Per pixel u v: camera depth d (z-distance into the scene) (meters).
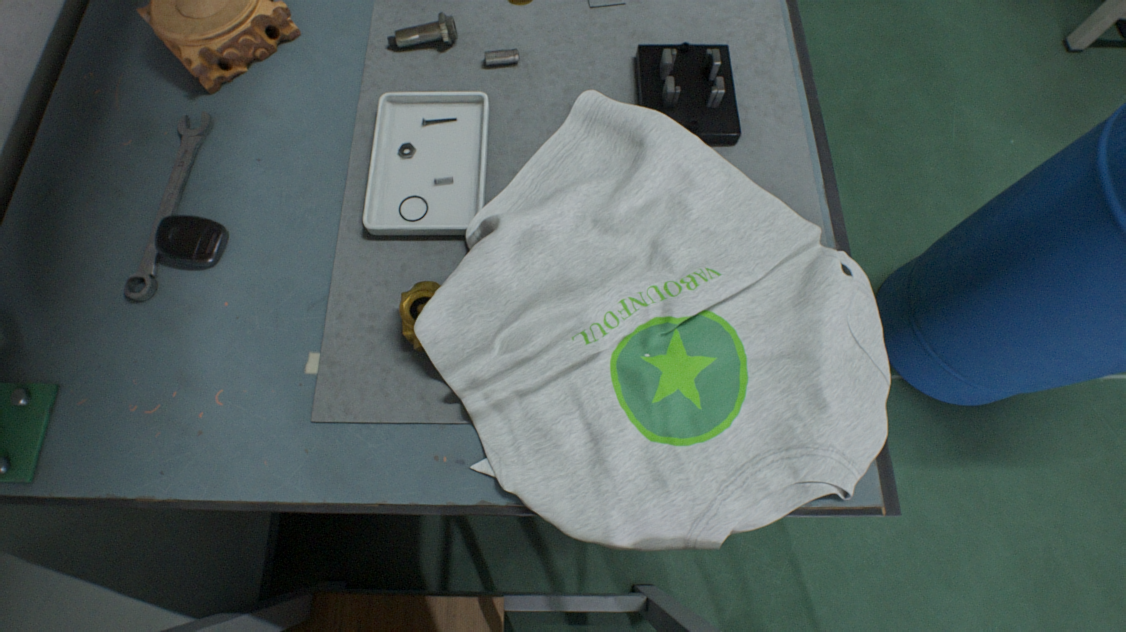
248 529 0.907
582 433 0.376
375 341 0.407
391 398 0.393
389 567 1.089
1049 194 0.788
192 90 0.492
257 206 0.450
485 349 0.391
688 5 0.514
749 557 1.085
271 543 0.977
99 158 0.469
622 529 0.363
